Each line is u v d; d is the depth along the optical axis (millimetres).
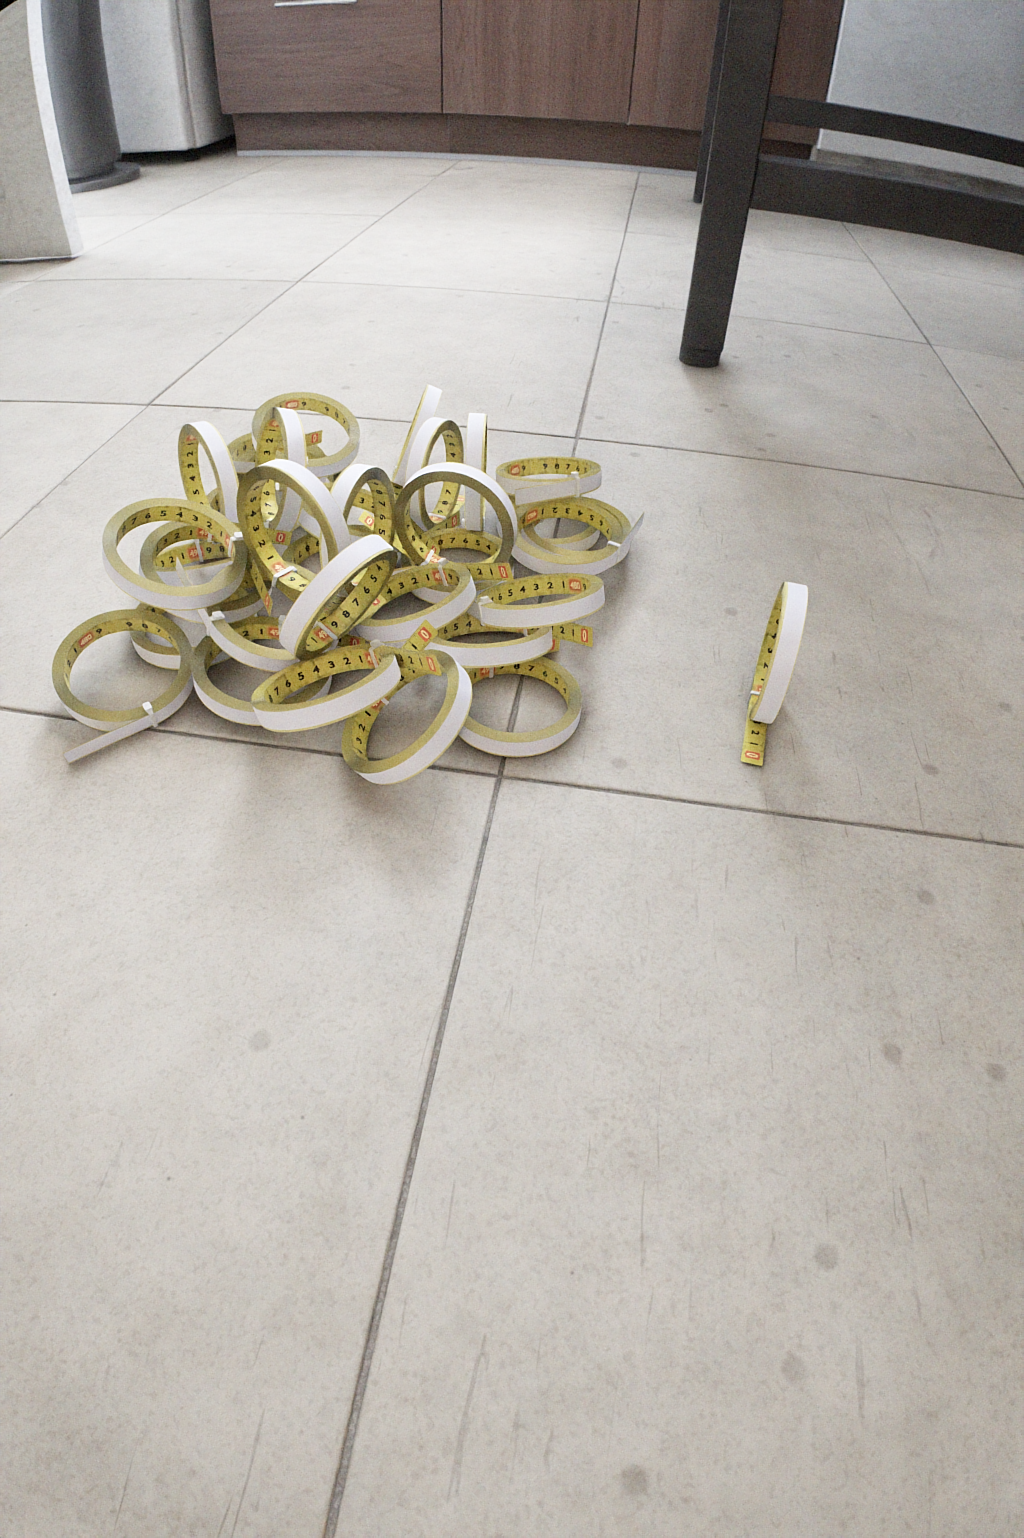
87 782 445
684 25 1555
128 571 447
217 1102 328
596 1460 248
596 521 598
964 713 515
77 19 1395
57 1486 228
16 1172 302
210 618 467
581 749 478
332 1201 304
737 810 451
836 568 626
